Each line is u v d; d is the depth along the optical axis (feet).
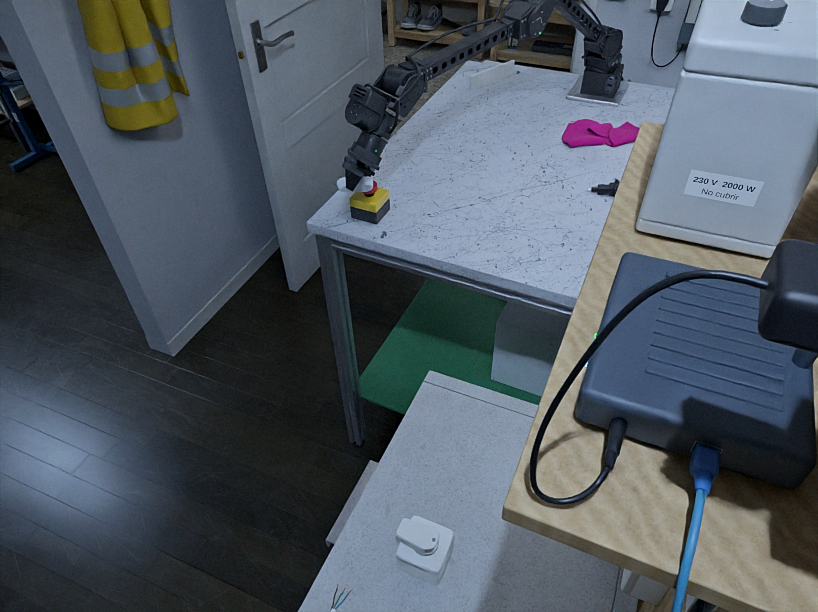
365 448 6.581
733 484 1.157
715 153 1.484
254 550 5.803
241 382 7.309
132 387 7.307
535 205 4.624
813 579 1.029
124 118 5.764
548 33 14.244
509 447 3.503
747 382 1.184
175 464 6.515
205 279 7.850
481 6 13.386
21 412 7.092
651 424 1.162
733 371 1.212
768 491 1.145
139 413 7.022
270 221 8.863
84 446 6.721
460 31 14.321
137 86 5.785
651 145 2.079
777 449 1.085
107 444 6.730
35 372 7.532
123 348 7.780
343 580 2.986
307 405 7.027
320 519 6.007
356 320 8.019
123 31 5.412
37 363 7.639
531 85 6.154
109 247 6.591
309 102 7.454
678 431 1.144
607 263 1.636
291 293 8.447
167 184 6.801
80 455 6.639
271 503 6.148
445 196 4.751
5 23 4.997
